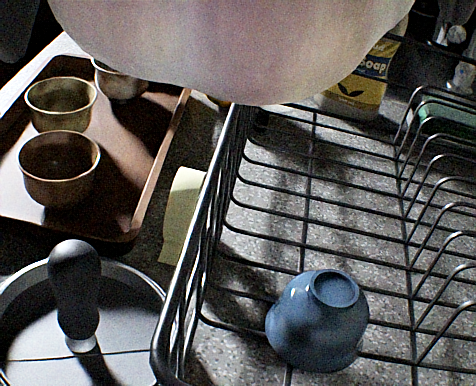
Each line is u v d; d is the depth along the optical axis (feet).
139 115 1.758
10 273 1.195
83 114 1.502
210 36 0.167
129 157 1.578
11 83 1.829
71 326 0.976
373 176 1.754
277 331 1.076
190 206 1.254
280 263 1.383
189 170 1.316
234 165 1.343
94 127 1.665
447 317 1.325
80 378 0.998
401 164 1.842
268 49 0.169
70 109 1.639
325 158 1.644
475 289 1.421
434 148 1.962
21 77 1.871
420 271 1.332
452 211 1.563
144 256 1.321
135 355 1.067
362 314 1.039
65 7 0.174
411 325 1.199
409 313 1.229
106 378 1.011
